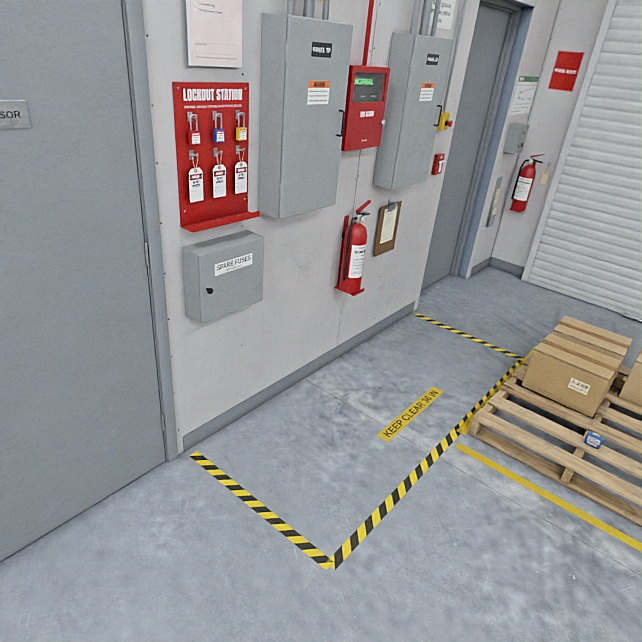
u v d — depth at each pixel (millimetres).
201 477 2253
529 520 2201
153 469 2270
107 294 1740
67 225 1540
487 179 4128
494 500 2284
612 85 3738
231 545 1966
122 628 1660
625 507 2294
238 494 2187
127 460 2118
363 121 2343
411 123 2578
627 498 2218
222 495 2175
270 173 2024
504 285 4496
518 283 4565
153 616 1703
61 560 1850
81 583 1781
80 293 1660
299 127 1959
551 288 4478
